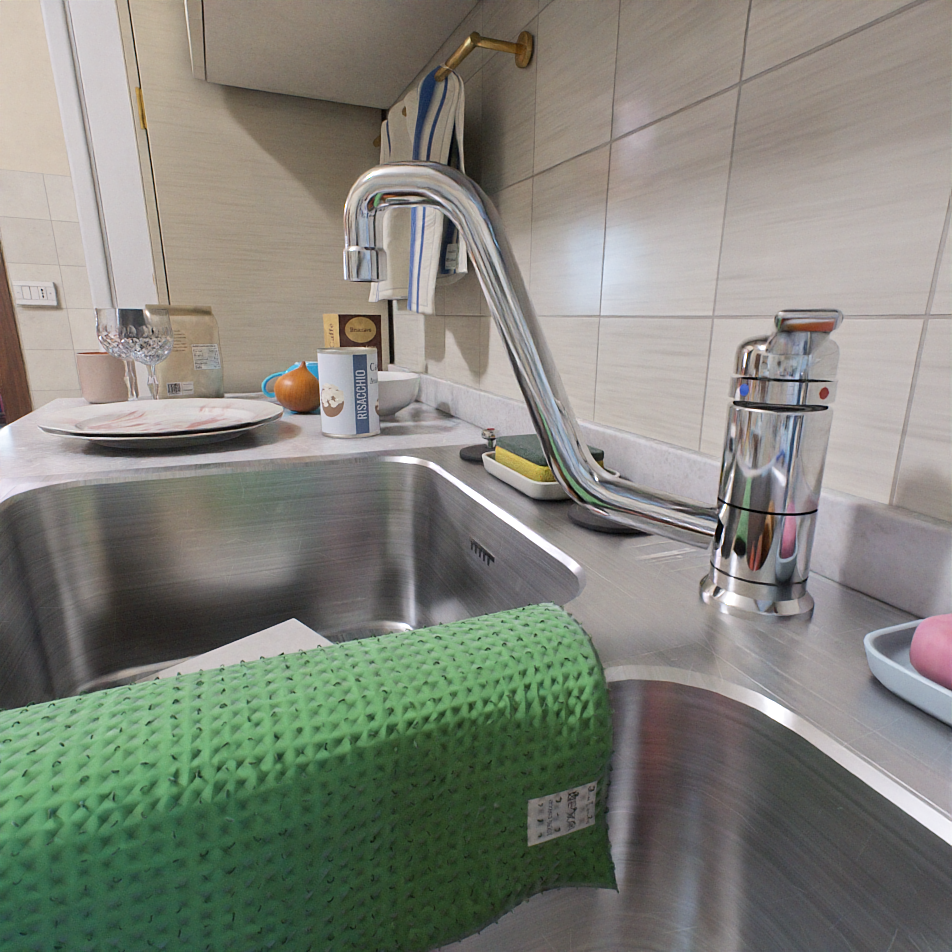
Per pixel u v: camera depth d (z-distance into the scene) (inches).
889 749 8.68
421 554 25.86
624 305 21.88
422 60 37.37
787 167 15.46
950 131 12.20
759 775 9.86
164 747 8.18
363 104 45.19
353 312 48.99
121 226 71.29
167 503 23.03
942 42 12.25
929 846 7.66
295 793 8.34
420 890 9.60
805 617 12.20
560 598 15.52
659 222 19.86
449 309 38.26
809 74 14.77
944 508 12.79
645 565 14.76
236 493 23.89
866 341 13.96
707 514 12.66
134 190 70.99
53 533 21.32
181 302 44.34
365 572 26.44
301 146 44.97
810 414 11.22
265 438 30.09
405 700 9.22
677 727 10.58
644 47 19.91
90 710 8.82
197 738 8.34
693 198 18.42
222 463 24.37
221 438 28.75
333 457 25.56
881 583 13.31
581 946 11.23
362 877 9.12
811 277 15.07
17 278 88.66
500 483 21.82
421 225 31.04
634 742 10.74
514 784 9.70
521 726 9.60
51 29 65.49
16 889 7.28
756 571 12.07
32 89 84.84
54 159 87.24
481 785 9.58
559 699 9.89
